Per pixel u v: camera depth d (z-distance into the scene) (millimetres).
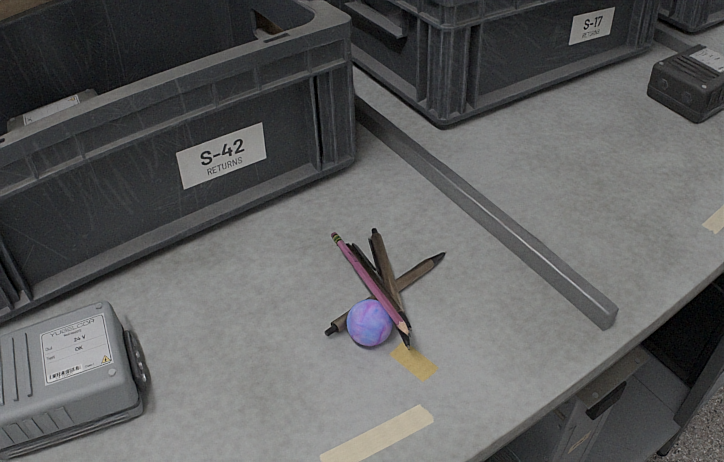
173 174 539
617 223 591
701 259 551
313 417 442
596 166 659
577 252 563
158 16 707
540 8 695
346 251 547
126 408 424
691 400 1104
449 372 470
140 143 502
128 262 542
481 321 506
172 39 736
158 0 696
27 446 400
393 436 429
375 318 469
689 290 524
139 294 531
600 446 1136
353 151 635
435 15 627
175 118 496
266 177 606
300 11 582
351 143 627
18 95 649
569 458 965
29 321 506
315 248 572
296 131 597
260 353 485
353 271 550
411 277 531
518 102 756
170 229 561
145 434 428
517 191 629
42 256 499
